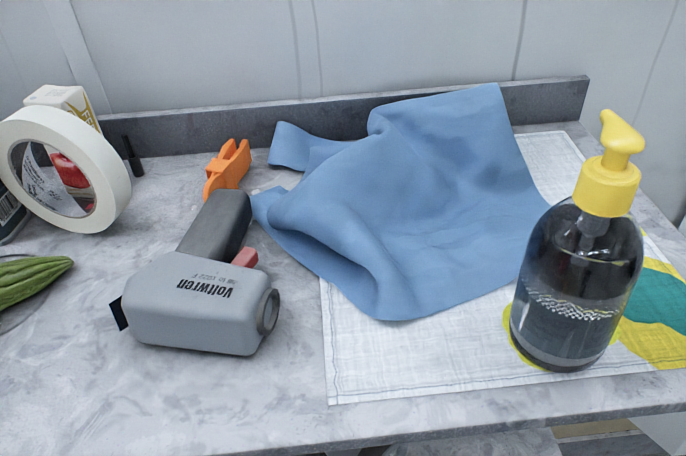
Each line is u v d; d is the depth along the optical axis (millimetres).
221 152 511
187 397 338
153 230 472
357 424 318
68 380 352
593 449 1166
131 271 432
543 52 562
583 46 562
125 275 428
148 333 355
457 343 360
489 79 577
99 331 384
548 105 573
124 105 556
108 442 317
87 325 389
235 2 500
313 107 548
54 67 523
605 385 331
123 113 543
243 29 517
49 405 338
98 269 435
